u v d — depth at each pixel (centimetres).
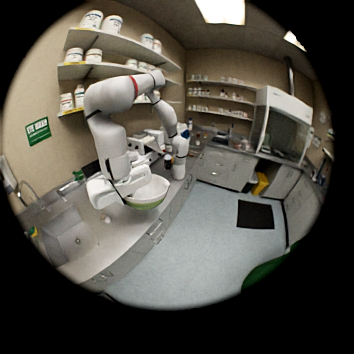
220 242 66.7
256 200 110.7
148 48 50.5
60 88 28.2
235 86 127.1
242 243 52.4
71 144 46.8
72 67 20.4
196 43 111.1
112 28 21.5
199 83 163.8
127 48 45.3
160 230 64.8
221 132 172.0
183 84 172.4
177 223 104.4
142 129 110.2
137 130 103.8
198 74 159.3
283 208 60.3
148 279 26.1
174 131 57.6
